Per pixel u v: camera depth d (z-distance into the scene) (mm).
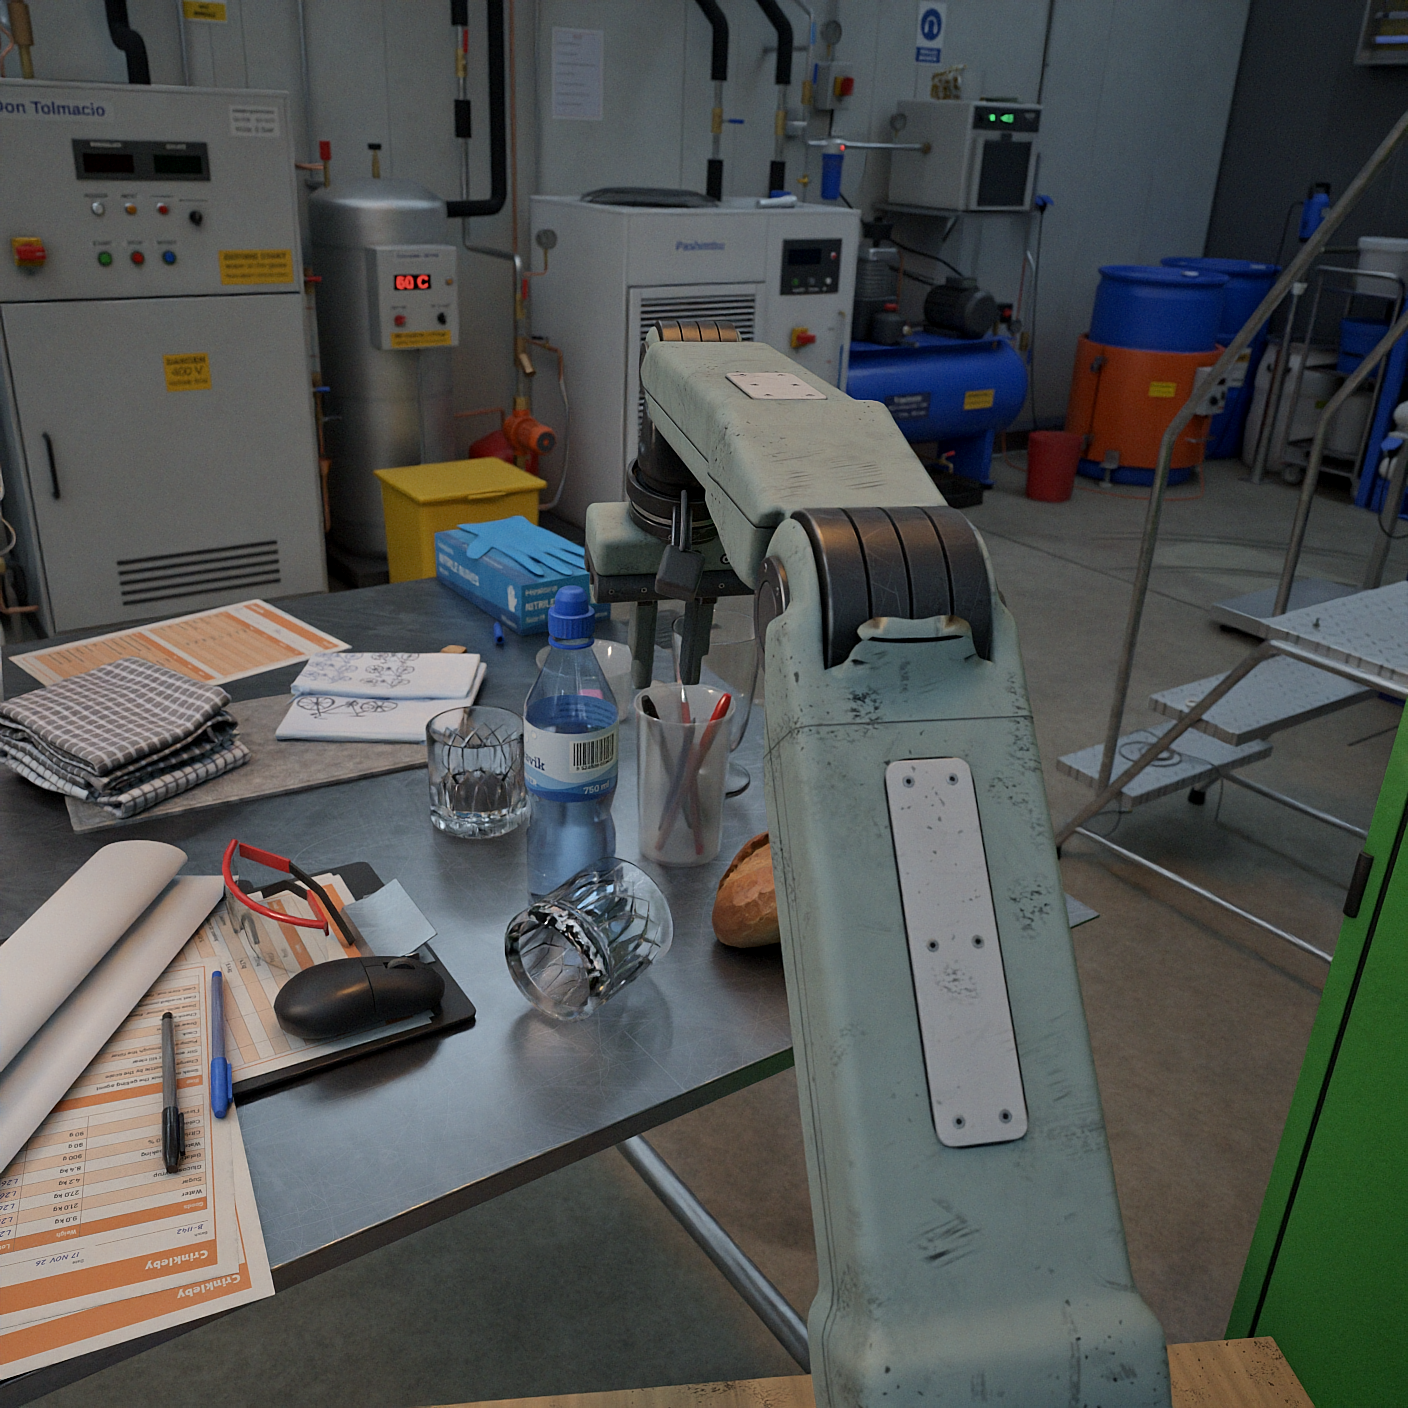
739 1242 1917
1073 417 6243
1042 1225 385
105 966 918
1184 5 6302
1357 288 5872
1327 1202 989
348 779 1205
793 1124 2146
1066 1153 393
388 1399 1661
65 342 3409
